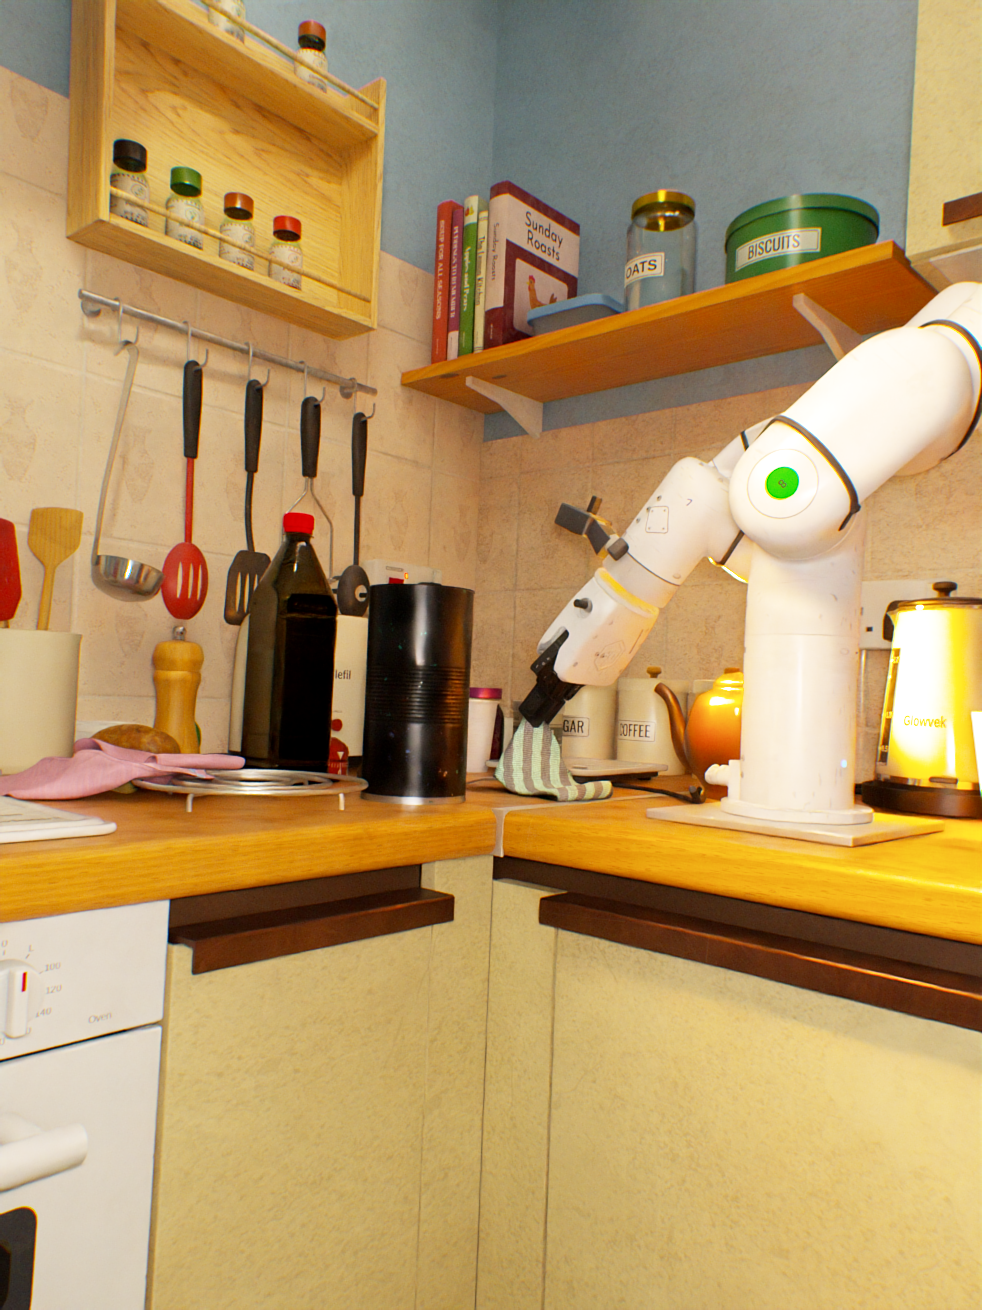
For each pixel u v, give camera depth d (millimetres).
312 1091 777
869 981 670
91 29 1191
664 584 963
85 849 620
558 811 905
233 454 1398
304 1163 773
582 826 836
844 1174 702
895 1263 678
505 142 1773
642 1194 808
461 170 1736
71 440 1230
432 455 1683
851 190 1351
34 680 1043
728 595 1434
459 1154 901
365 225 1485
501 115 1783
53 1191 630
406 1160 853
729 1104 761
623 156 1602
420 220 1666
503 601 1718
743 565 967
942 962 683
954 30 969
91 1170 648
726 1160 761
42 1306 628
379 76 1597
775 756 847
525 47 1752
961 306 824
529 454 1694
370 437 1582
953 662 1027
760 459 794
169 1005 688
